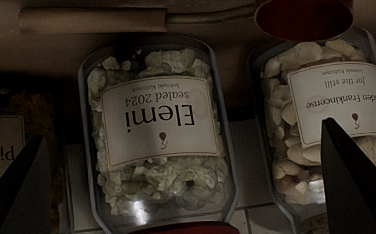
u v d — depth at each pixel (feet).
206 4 1.250
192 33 1.358
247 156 1.783
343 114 1.315
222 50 1.460
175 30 1.334
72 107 1.644
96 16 1.110
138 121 1.257
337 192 0.493
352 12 1.041
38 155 0.511
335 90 1.332
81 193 1.745
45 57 1.355
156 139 1.242
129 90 1.280
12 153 1.328
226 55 1.489
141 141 1.244
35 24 1.127
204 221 1.243
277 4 1.165
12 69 1.383
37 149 0.511
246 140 1.798
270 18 1.147
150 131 1.248
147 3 1.212
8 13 1.161
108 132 1.278
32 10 1.132
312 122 1.324
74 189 1.748
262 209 1.736
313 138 1.315
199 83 1.319
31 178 0.488
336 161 0.489
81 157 1.777
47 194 0.533
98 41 1.326
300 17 1.168
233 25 1.351
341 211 0.485
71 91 1.547
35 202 0.495
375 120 1.328
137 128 1.253
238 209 1.735
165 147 1.238
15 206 0.448
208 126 1.292
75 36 1.290
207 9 1.270
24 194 0.469
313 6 1.170
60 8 1.129
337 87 1.334
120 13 1.105
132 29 1.112
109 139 1.273
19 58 1.339
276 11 1.160
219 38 1.400
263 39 1.437
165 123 1.254
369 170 0.454
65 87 1.519
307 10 1.171
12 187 0.458
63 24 1.120
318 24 1.154
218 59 1.503
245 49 1.473
